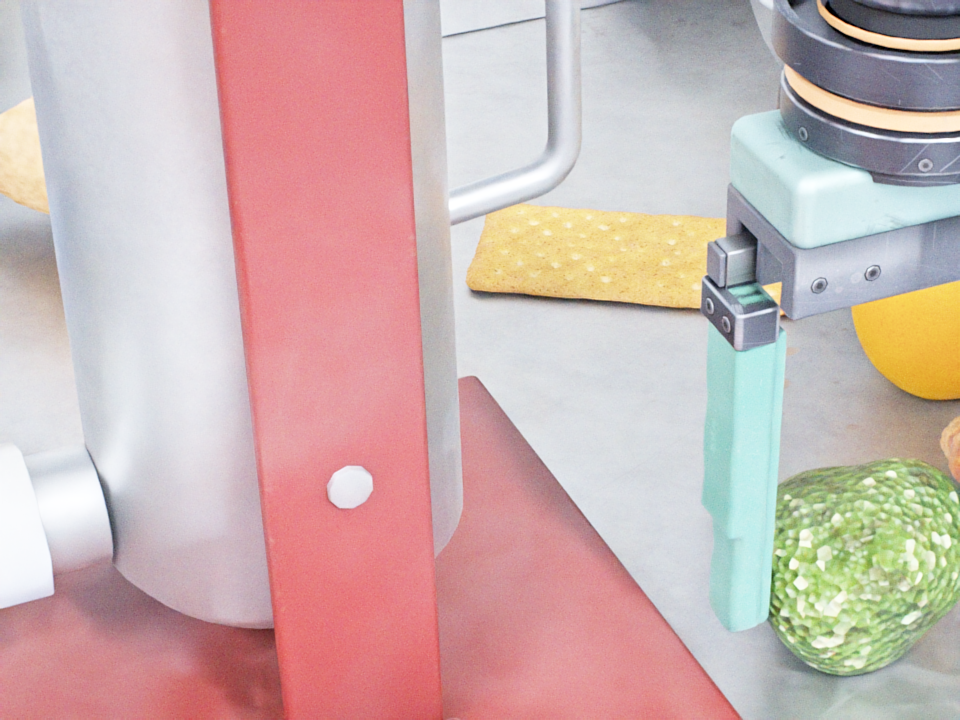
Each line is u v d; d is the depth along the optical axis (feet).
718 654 2.122
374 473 1.819
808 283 1.788
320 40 1.604
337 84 1.627
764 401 1.880
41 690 2.071
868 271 1.804
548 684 2.056
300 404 1.757
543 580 2.186
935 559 2.019
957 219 1.811
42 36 1.713
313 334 1.729
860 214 1.767
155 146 1.696
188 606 1.949
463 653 2.097
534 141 3.036
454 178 2.953
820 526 2.027
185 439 1.845
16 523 1.910
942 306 2.333
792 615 2.020
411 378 1.786
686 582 2.217
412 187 1.699
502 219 2.817
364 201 1.686
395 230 1.710
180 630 2.140
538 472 2.340
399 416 1.800
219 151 1.691
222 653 2.109
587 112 3.105
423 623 1.921
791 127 1.790
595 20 3.369
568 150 1.989
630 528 2.295
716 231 2.773
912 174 1.731
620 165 2.968
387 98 1.649
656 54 3.259
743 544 1.964
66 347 2.633
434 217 1.848
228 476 1.856
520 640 2.110
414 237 1.722
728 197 1.867
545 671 2.071
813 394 2.491
